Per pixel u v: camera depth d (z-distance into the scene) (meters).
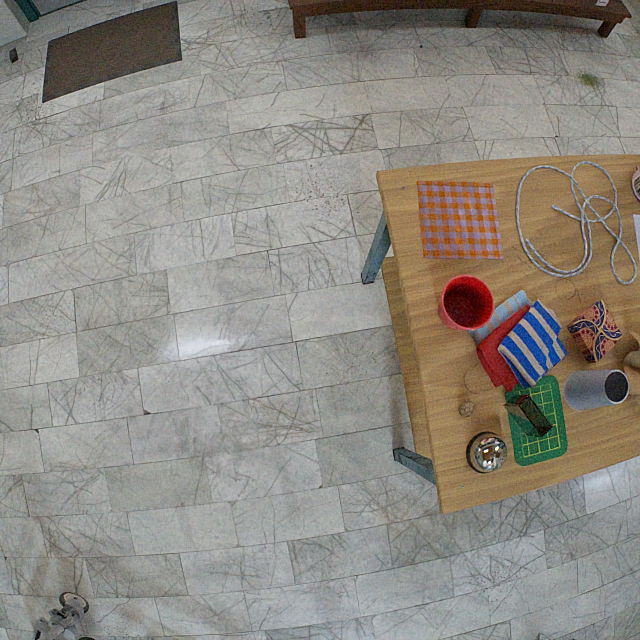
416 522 1.725
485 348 0.981
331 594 1.690
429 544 1.711
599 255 1.041
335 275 1.866
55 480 1.768
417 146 1.942
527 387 0.989
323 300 1.853
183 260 1.887
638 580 1.645
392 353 1.820
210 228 1.904
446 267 1.042
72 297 1.876
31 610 1.681
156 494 1.758
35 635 1.414
